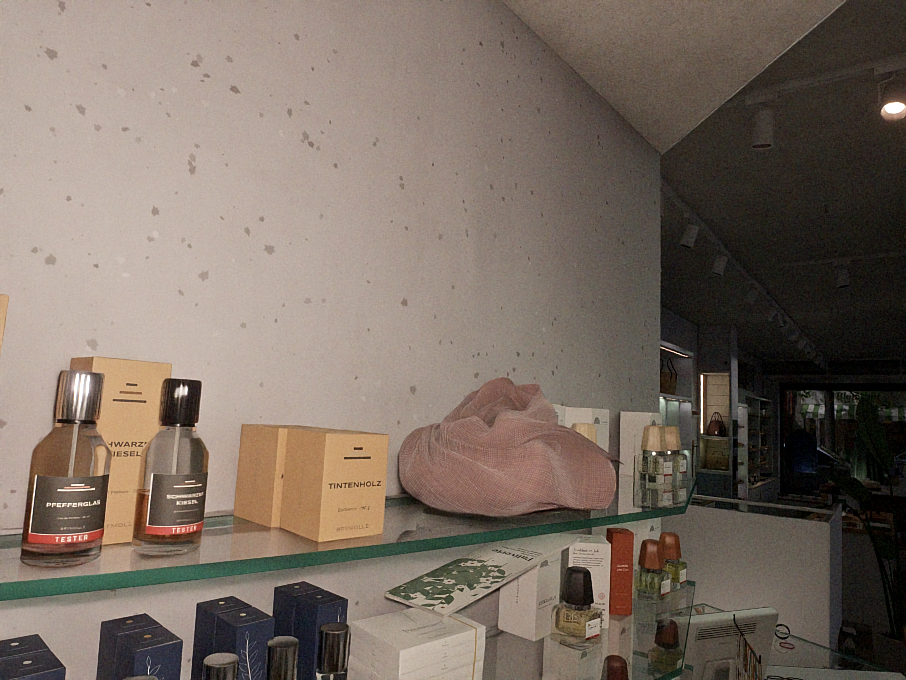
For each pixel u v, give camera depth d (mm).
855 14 1812
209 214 528
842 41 1951
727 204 3537
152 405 423
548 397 961
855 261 4535
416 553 711
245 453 526
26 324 415
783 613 2577
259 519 498
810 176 3055
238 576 533
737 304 6476
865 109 2364
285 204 591
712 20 919
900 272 4770
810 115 2449
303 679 507
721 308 6754
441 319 766
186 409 401
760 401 10952
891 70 1990
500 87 896
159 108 496
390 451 686
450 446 564
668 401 5944
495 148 878
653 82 1108
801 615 2532
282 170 590
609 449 1124
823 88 2242
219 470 524
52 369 427
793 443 11002
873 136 2580
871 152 2733
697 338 7997
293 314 593
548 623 806
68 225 439
